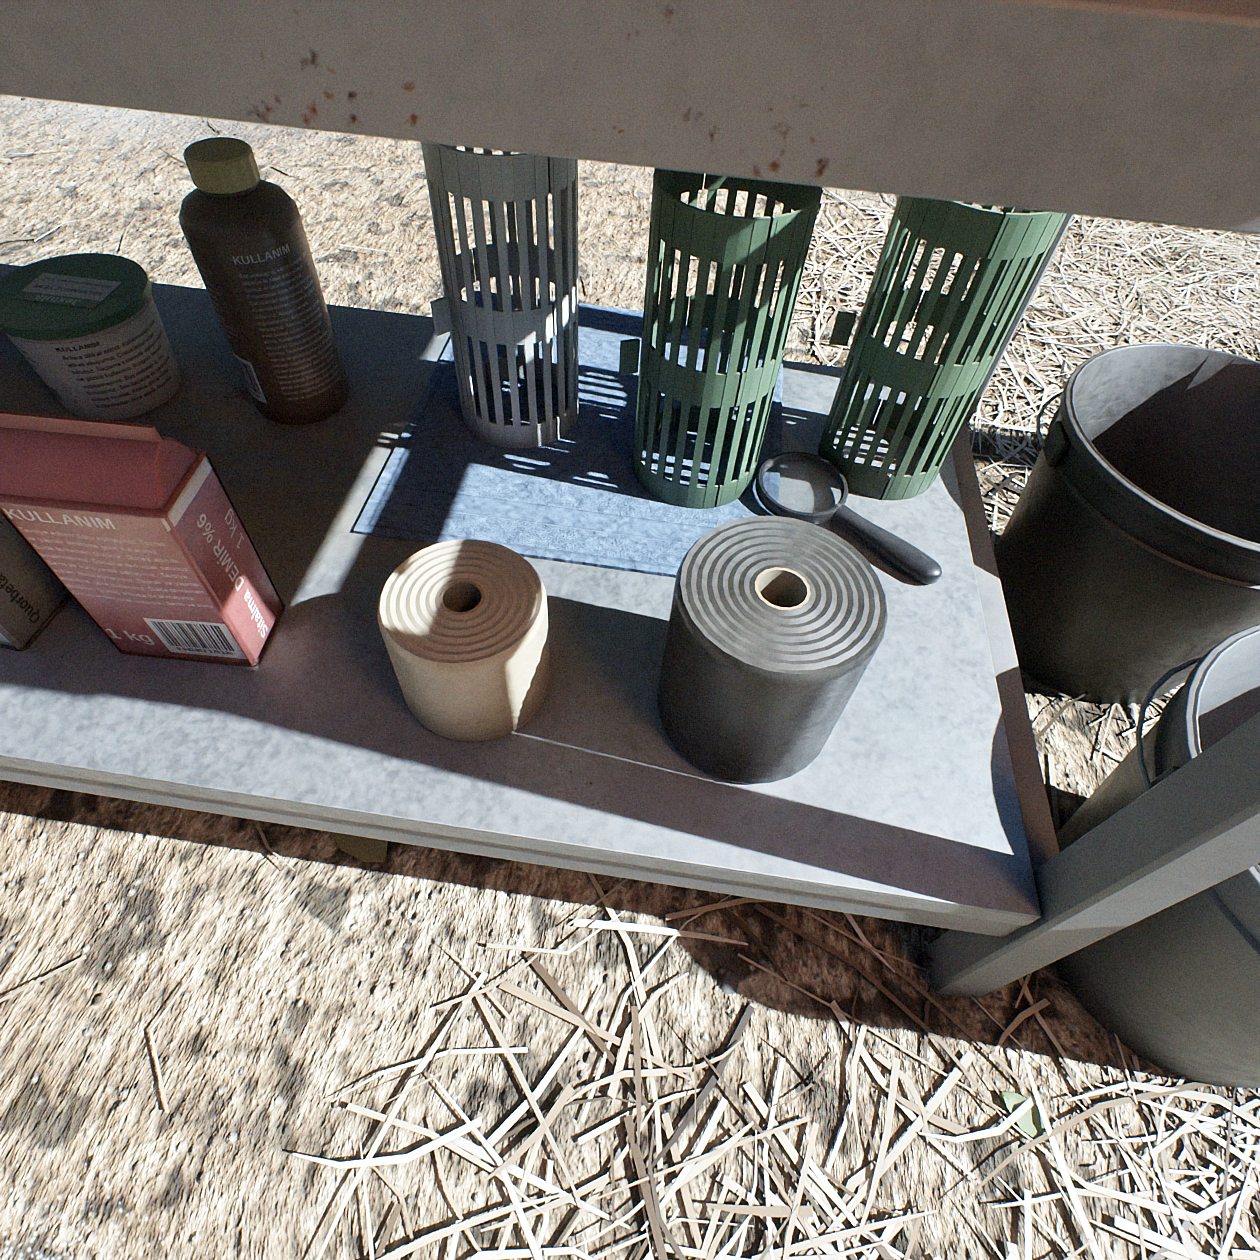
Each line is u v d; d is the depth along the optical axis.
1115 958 0.567
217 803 0.531
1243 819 0.336
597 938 0.645
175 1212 0.522
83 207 1.374
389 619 0.472
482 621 0.475
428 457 0.707
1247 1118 0.581
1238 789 0.339
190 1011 0.598
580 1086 0.579
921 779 0.532
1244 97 0.141
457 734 0.520
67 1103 0.557
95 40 0.161
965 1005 0.626
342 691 0.553
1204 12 0.134
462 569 0.500
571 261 0.612
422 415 0.744
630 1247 0.522
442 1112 0.564
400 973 0.620
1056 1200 0.550
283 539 0.641
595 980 0.625
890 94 0.149
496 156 0.518
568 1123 0.564
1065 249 1.447
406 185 1.488
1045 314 1.296
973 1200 0.547
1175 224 0.160
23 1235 0.514
